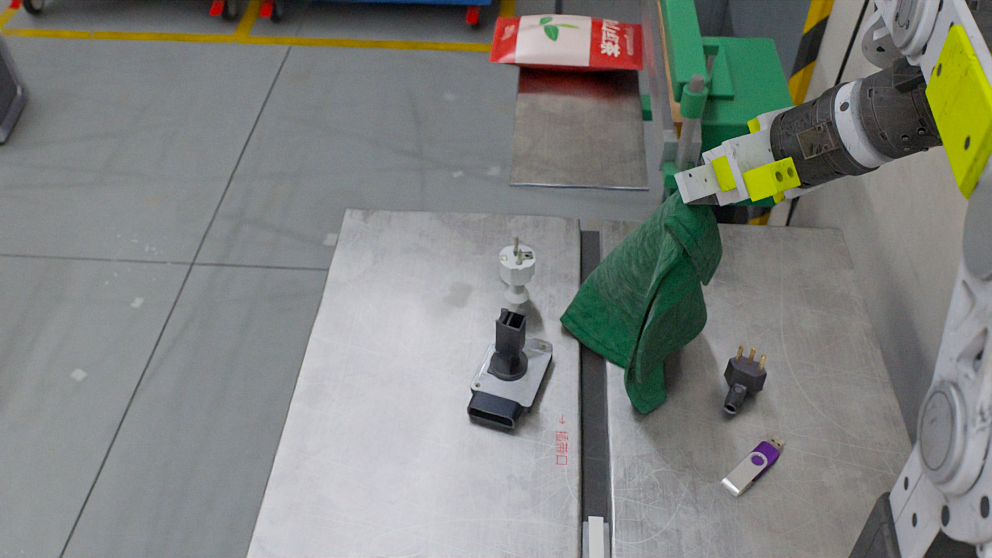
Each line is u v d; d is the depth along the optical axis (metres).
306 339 1.858
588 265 0.963
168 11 2.874
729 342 0.859
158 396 1.751
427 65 2.634
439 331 0.870
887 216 1.051
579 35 1.222
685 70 0.928
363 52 2.688
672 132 0.980
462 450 0.771
